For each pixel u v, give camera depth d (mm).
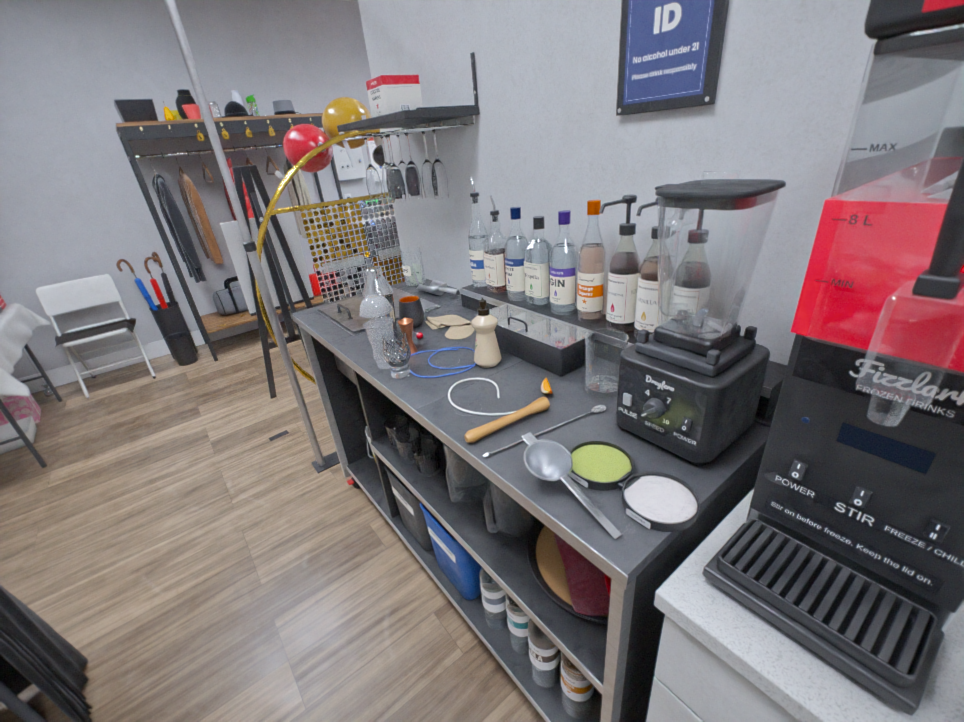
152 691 1370
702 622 533
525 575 1013
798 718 461
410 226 1942
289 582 1678
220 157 1607
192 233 3727
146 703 1341
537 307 1299
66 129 3088
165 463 2435
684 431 723
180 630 1543
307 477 2220
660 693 663
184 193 3399
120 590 1715
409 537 1619
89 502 2199
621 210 1080
